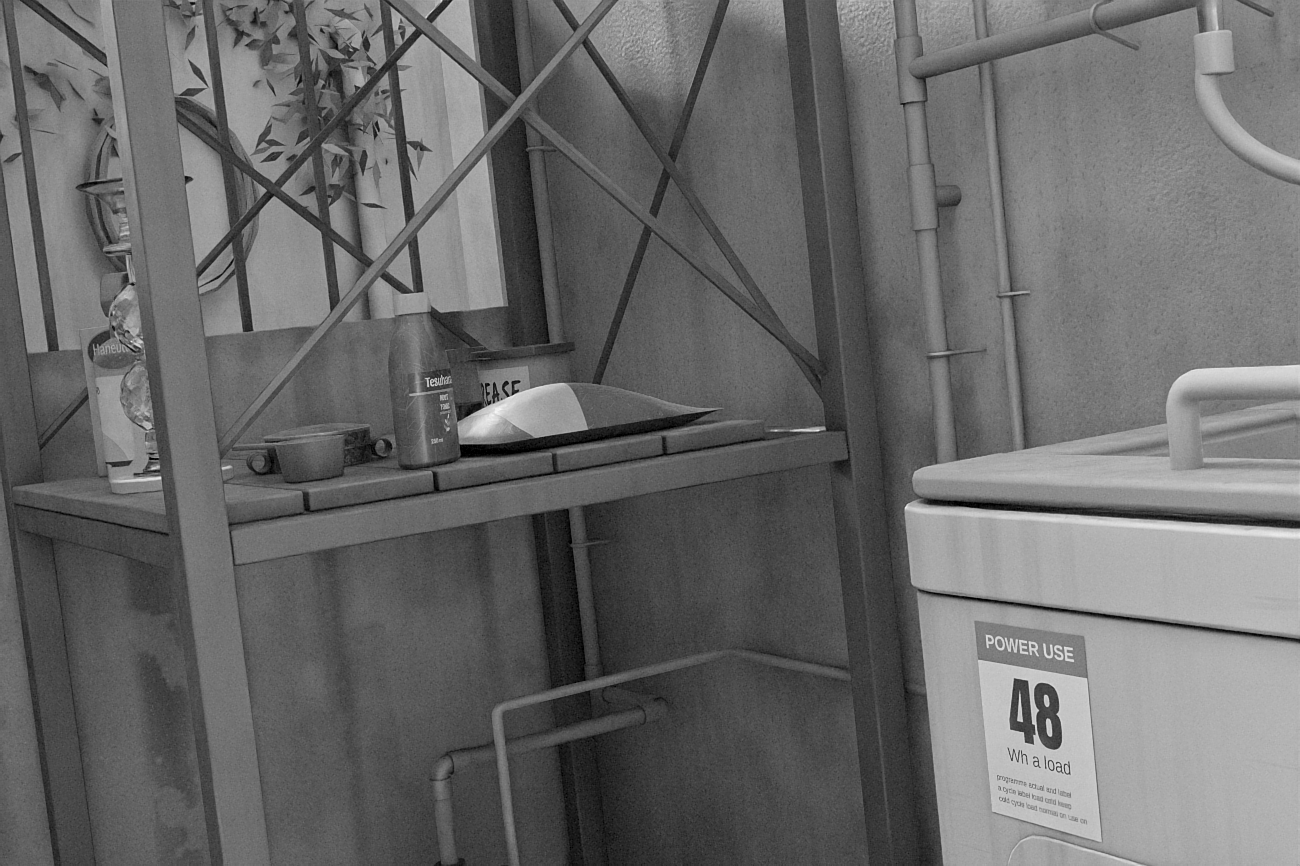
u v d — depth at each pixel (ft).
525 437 5.206
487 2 7.320
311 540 4.588
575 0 7.125
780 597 6.411
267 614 7.049
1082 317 4.919
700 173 6.498
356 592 7.257
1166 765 2.497
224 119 7.349
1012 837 2.806
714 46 6.310
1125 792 2.574
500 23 7.351
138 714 6.770
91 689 6.673
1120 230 4.755
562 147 5.084
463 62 4.911
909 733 5.853
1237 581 2.331
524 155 7.417
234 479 5.424
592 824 7.615
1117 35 4.673
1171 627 2.455
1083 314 4.914
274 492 4.748
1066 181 4.903
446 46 4.880
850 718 6.133
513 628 7.657
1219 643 2.383
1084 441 3.145
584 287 7.375
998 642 2.771
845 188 5.539
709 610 6.851
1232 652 2.365
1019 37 4.764
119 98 4.352
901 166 5.506
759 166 6.168
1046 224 4.993
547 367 6.314
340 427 5.482
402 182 7.806
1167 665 2.470
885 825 5.660
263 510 4.649
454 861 6.428
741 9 6.137
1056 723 2.680
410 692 7.392
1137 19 4.423
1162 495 2.470
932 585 2.883
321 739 7.177
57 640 6.381
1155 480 2.491
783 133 6.020
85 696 6.660
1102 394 4.892
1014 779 2.781
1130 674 2.534
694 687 7.027
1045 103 4.934
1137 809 2.558
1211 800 2.432
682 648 7.068
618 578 7.454
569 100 7.276
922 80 5.185
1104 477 2.580
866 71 5.593
